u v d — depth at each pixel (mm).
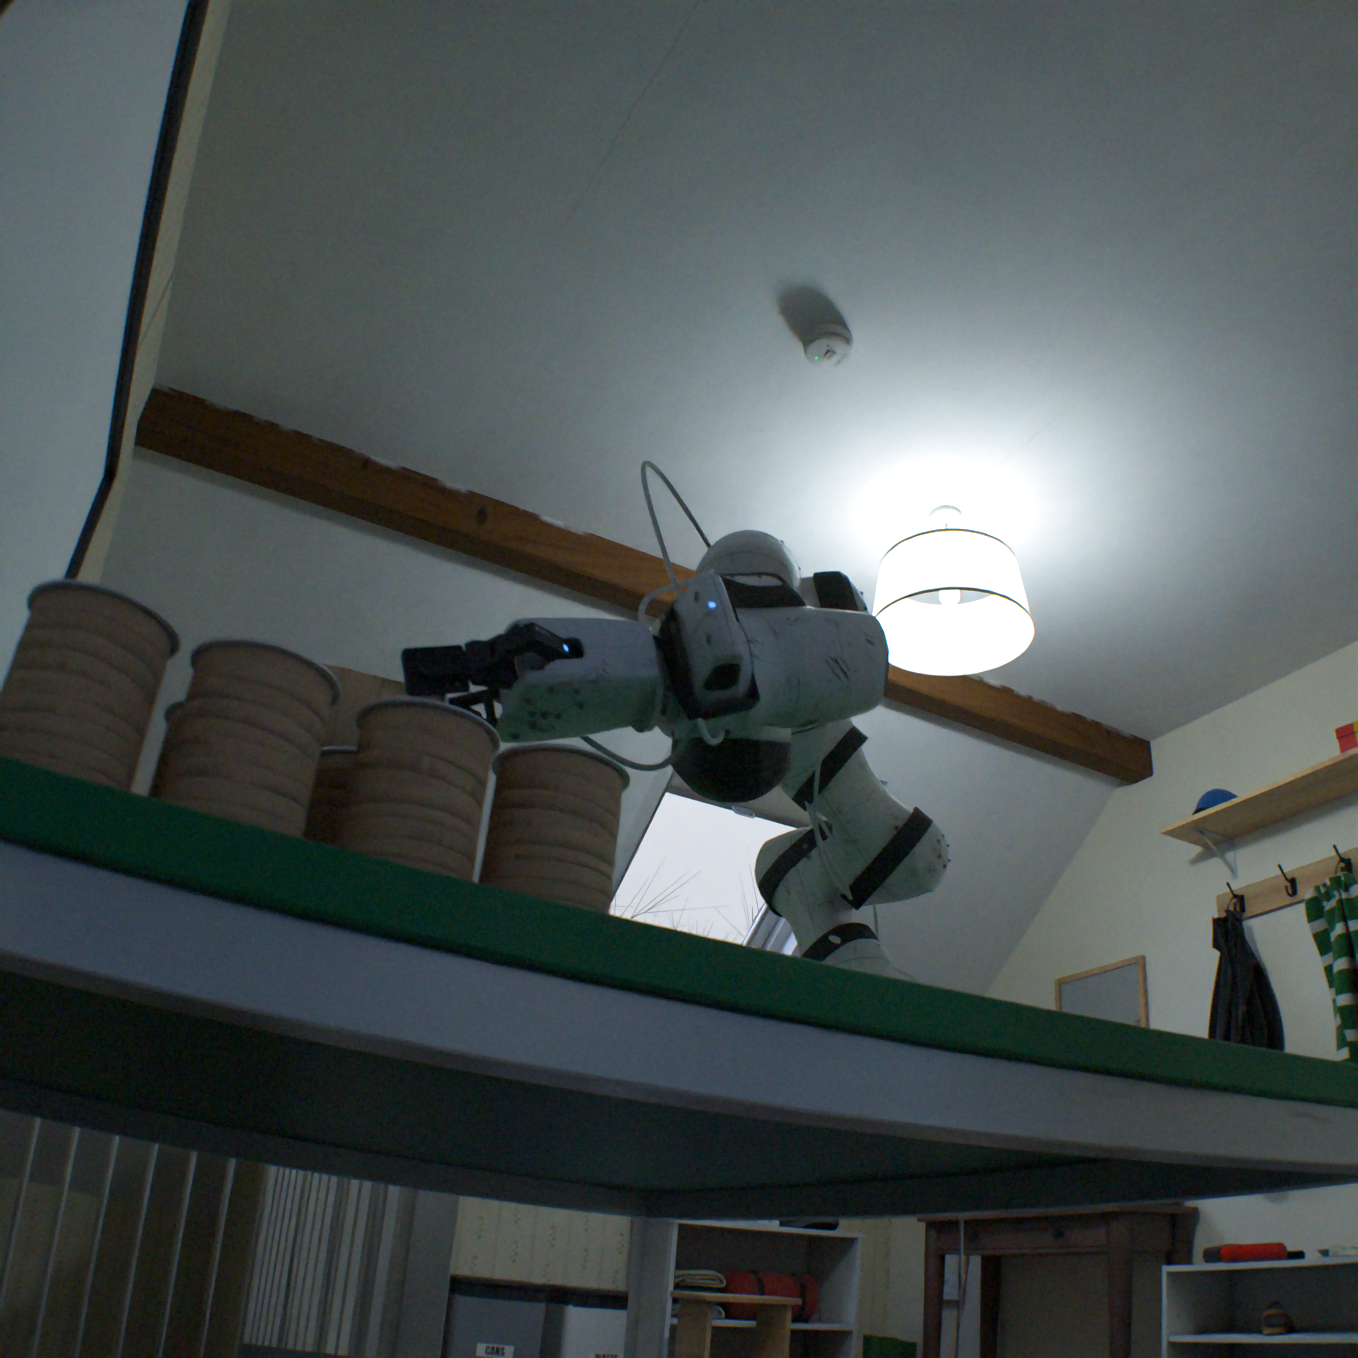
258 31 1845
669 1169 1410
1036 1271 3679
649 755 3550
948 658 2971
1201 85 1773
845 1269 3992
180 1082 1128
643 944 520
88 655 479
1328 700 3310
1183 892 3641
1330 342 2249
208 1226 4007
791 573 1121
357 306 2456
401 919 472
